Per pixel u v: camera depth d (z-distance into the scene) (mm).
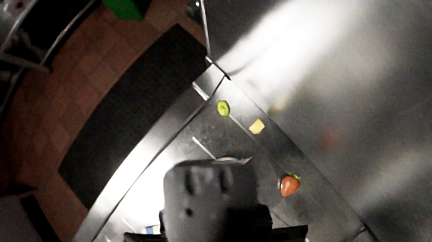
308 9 106
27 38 760
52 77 1019
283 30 146
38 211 1085
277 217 458
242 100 422
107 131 1153
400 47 77
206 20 234
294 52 163
